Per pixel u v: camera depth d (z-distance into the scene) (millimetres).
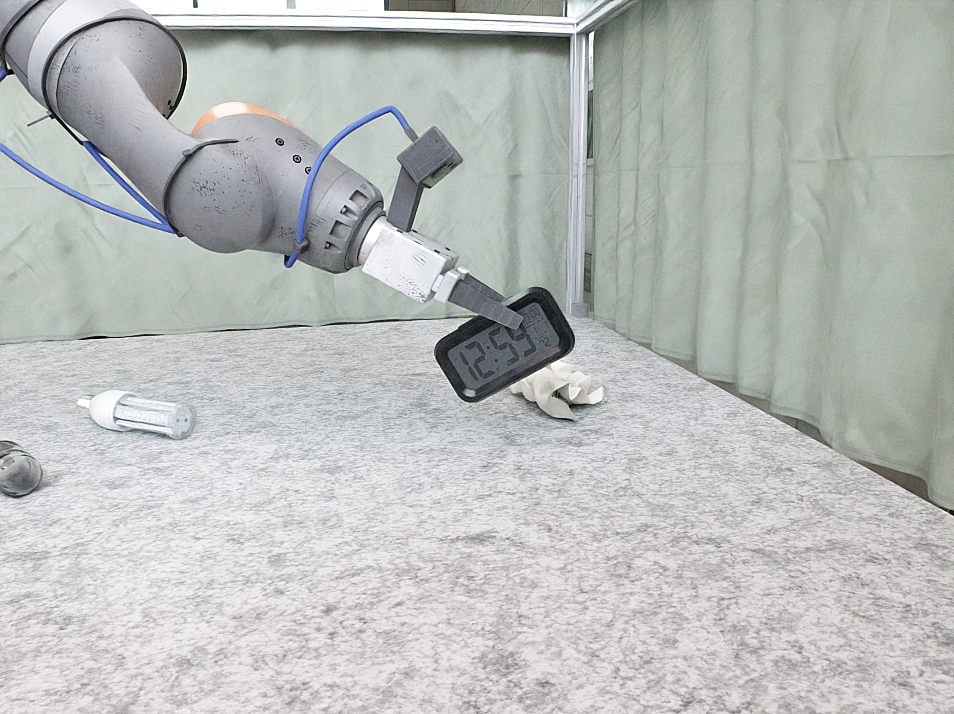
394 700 333
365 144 1226
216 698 334
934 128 523
